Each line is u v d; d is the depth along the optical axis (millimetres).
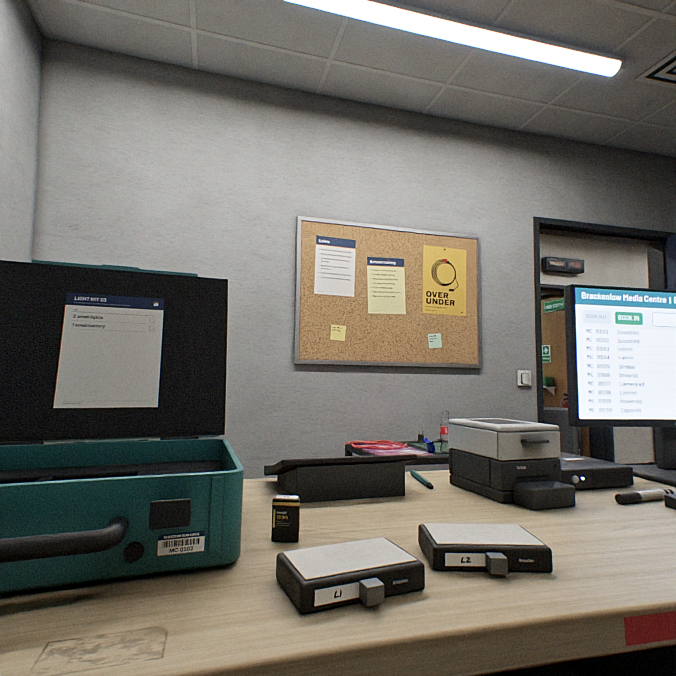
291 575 422
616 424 1007
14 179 1767
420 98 2396
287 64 2156
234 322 2157
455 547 494
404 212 2451
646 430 4676
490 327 2541
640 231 2878
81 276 770
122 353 759
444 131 2558
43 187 1984
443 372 2439
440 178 2528
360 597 415
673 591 464
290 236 2266
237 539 497
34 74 1942
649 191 2933
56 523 441
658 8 1847
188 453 746
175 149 2147
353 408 2285
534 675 987
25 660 338
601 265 4691
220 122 2216
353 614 400
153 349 775
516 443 784
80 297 761
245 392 2146
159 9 1864
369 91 2343
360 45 2031
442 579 473
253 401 2152
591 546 580
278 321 2216
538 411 2574
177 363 782
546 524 663
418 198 2481
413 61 2126
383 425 2322
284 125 2304
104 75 2089
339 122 2388
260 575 475
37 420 700
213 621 387
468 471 851
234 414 2124
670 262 2889
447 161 2549
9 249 1739
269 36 1988
